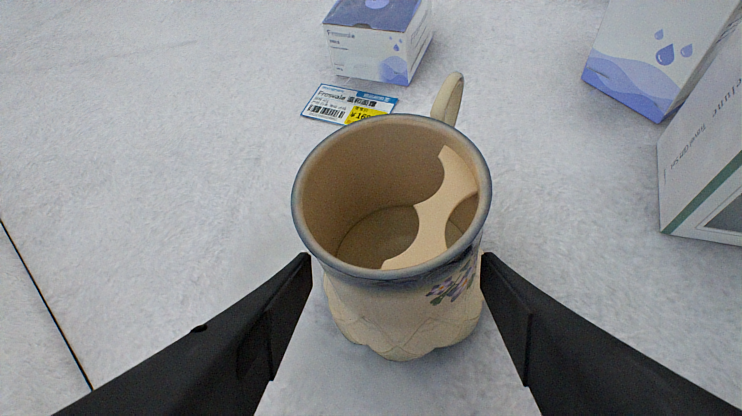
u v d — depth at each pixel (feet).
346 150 0.561
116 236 0.934
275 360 0.361
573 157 0.860
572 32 1.061
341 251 0.743
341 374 0.697
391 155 0.598
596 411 0.225
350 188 0.627
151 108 1.162
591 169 0.837
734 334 0.642
